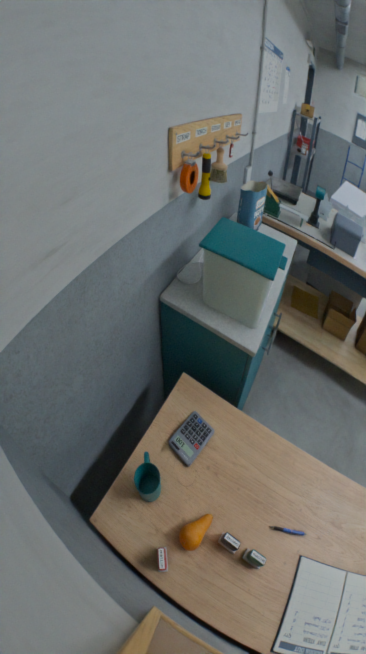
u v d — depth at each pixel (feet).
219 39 2.264
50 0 0.746
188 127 2.424
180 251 3.426
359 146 10.765
